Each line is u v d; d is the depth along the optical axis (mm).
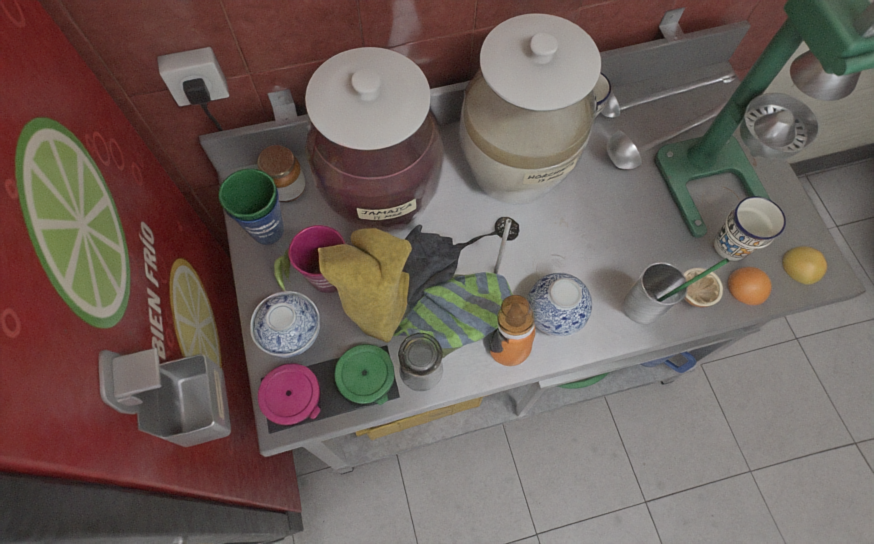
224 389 929
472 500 1777
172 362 872
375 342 1086
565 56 955
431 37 1116
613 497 1785
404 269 1105
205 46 1004
